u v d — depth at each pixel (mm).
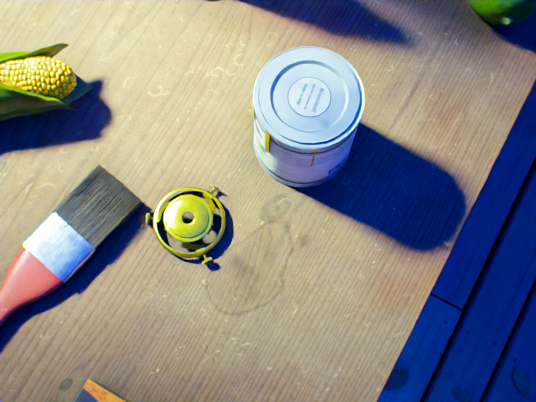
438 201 682
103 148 694
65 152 692
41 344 643
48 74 660
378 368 640
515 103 710
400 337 648
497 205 1489
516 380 1391
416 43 727
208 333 647
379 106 708
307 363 641
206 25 730
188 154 693
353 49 725
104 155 692
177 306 654
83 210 662
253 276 662
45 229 656
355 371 639
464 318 1429
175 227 654
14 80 653
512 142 1527
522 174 1508
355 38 728
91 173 671
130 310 652
